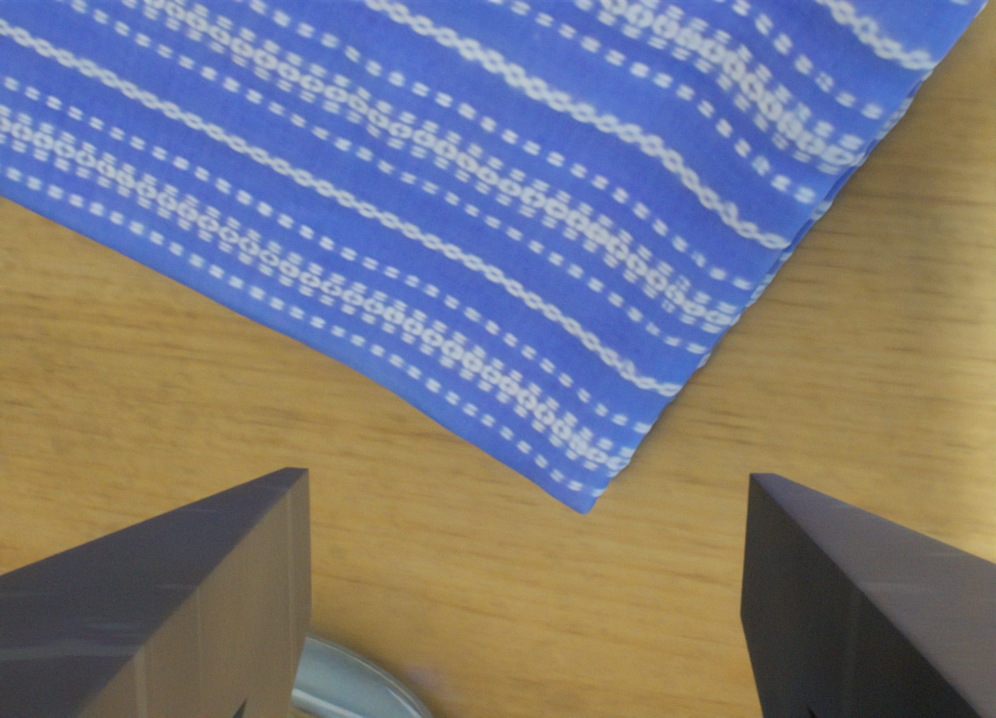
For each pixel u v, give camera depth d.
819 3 0.309
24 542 0.546
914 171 0.349
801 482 0.422
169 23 0.365
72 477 0.513
